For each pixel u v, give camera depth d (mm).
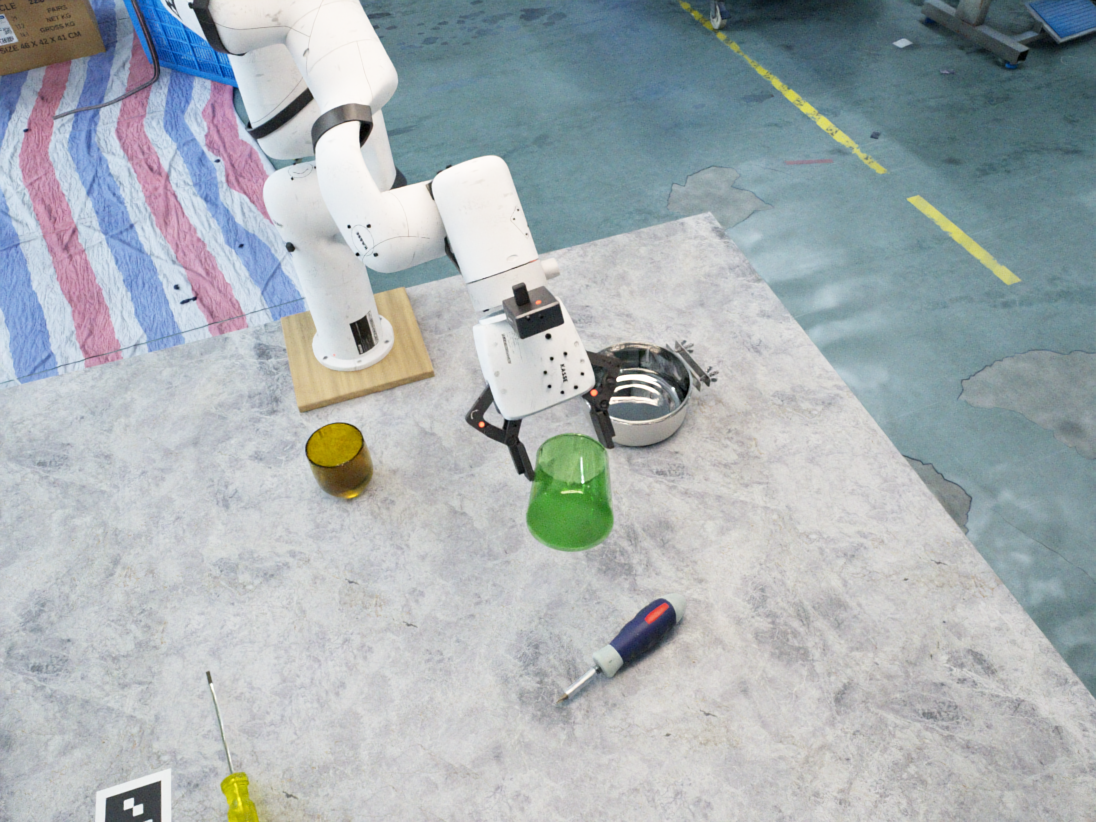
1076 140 2881
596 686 964
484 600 1040
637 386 1261
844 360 2254
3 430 1251
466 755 919
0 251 2692
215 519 1134
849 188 2752
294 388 1265
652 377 1267
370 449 1203
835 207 2689
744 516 1106
